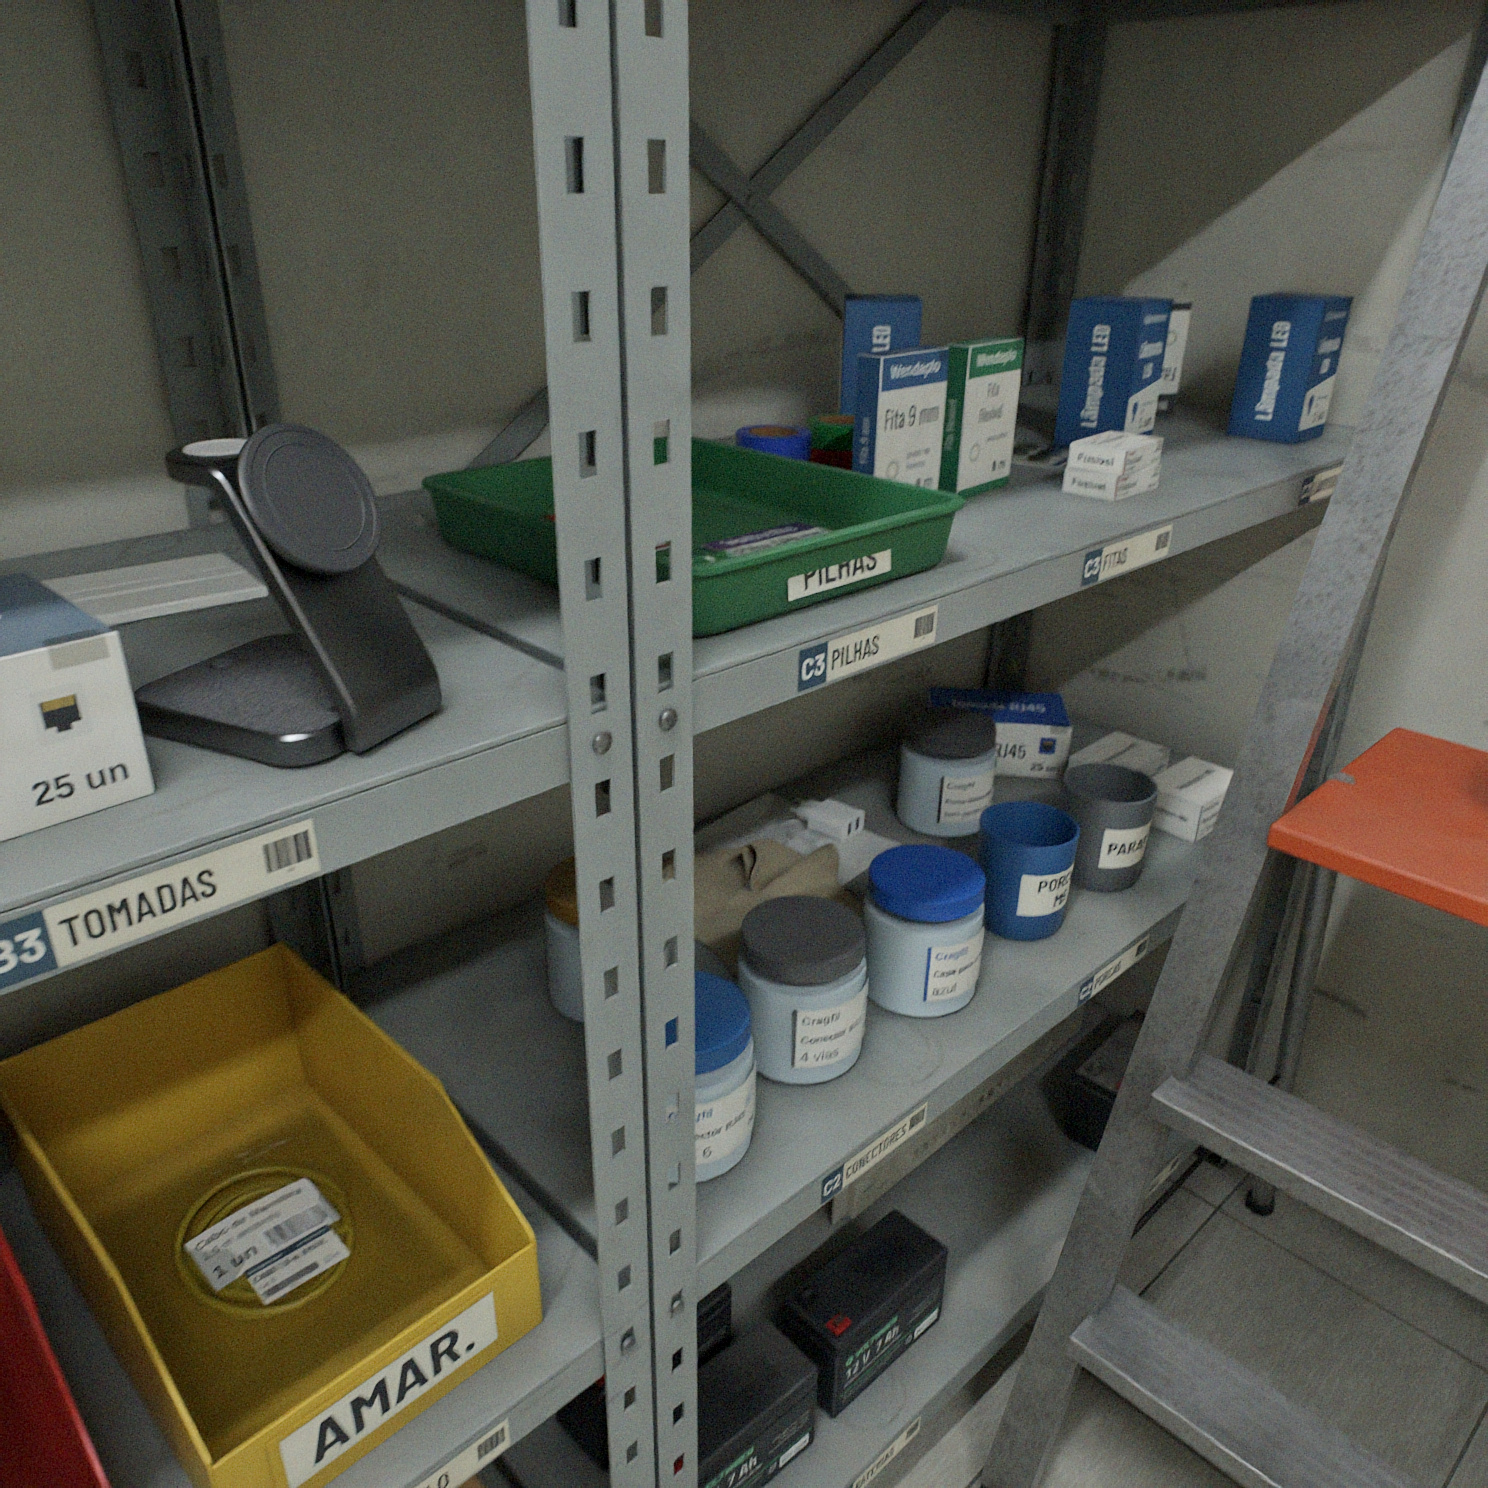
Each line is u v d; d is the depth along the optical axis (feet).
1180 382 4.041
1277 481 2.974
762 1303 3.682
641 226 1.431
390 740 1.536
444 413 2.845
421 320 2.729
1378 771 3.104
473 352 2.846
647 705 1.701
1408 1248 2.641
